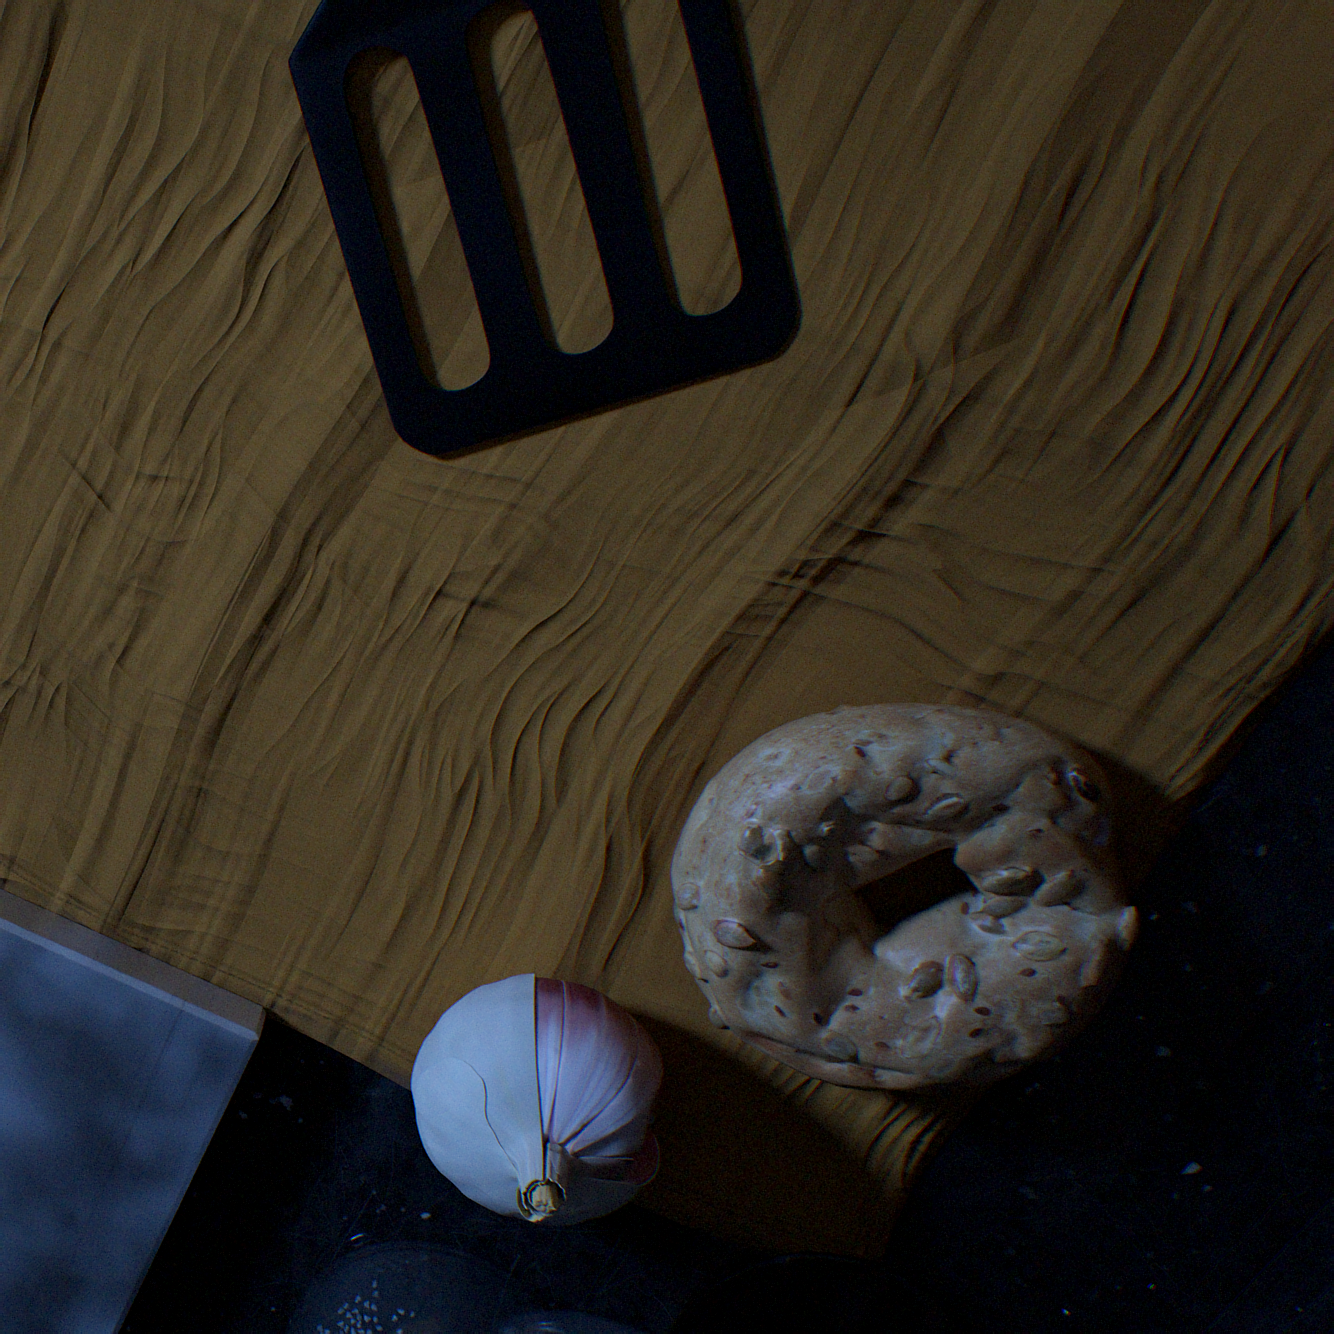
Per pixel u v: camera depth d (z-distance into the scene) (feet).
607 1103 1.775
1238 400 1.675
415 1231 2.035
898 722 1.728
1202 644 1.737
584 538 1.794
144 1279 2.106
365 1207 2.036
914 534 1.747
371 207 1.727
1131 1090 1.867
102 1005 1.951
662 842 1.866
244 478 1.828
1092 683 1.761
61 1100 1.990
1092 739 1.775
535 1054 1.783
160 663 1.895
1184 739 1.763
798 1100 1.921
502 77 1.691
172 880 1.960
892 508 1.743
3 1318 2.078
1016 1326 1.956
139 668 1.900
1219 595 1.723
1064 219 1.655
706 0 1.640
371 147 1.725
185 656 1.889
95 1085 1.979
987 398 1.705
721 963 1.789
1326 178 1.618
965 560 1.747
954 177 1.659
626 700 1.832
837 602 1.775
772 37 1.650
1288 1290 1.850
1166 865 1.800
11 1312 2.075
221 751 1.911
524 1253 2.022
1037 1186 1.910
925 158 1.658
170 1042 1.950
